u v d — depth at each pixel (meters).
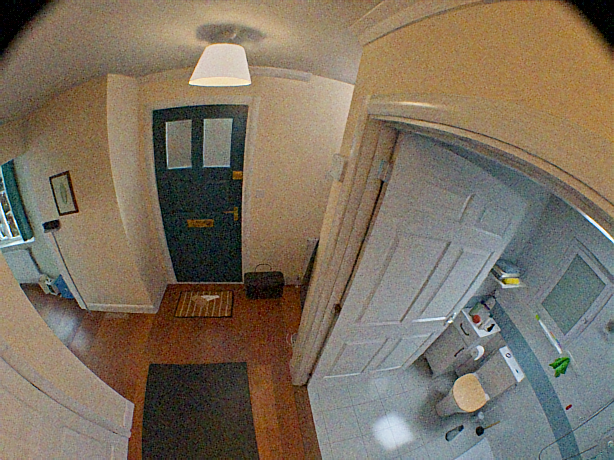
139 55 0.487
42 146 0.567
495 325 1.653
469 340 1.627
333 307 1.151
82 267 1.449
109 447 0.792
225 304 2.399
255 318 2.345
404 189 0.702
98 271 1.546
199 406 1.485
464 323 1.707
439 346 2.004
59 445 0.364
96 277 1.580
